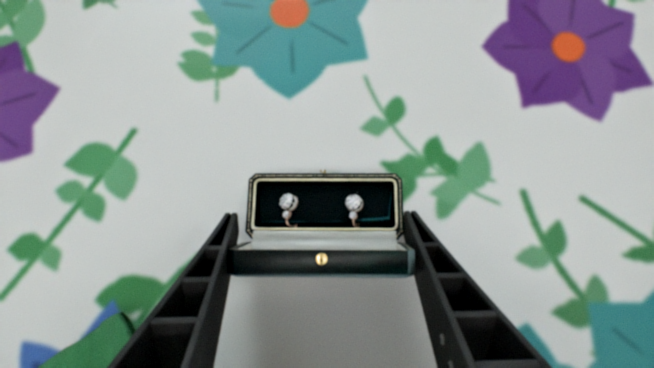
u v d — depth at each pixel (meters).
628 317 0.158
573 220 0.168
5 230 0.172
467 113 0.180
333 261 0.130
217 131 0.181
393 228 0.156
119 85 0.188
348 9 0.195
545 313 0.159
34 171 0.178
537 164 0.174
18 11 0.199
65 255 0.169
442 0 0.195
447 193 0.172
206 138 0.180
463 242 0.166
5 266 0.168
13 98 0.187
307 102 0.183
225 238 0.137
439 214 0.169
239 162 0.177
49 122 0.184
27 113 0.185
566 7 0.192
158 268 0.167
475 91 0.183
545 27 0.190
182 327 0.104
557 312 0.159
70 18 0.197
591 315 0.158
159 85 0.187
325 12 0.195
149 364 0.105
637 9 0.191
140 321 0.162
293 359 0.157
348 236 0.155
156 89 0.187
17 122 0.184
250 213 0.159
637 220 0.167
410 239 0.146
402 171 0.174
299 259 0.131
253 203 0.159
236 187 0.174
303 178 0.162
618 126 0.177
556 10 0.192
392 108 0.182
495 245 0.166
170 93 0.186
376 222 0.159
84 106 0.186
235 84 0.187
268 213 0.161
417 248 0.137
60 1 0.200
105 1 0.199
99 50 0.193
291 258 0.131
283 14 0.195
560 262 0.164
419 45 0.189
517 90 0.183
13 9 0.200
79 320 0.162
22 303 0.165
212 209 0.172
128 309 0.163
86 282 0.166
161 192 0.175
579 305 0.159
